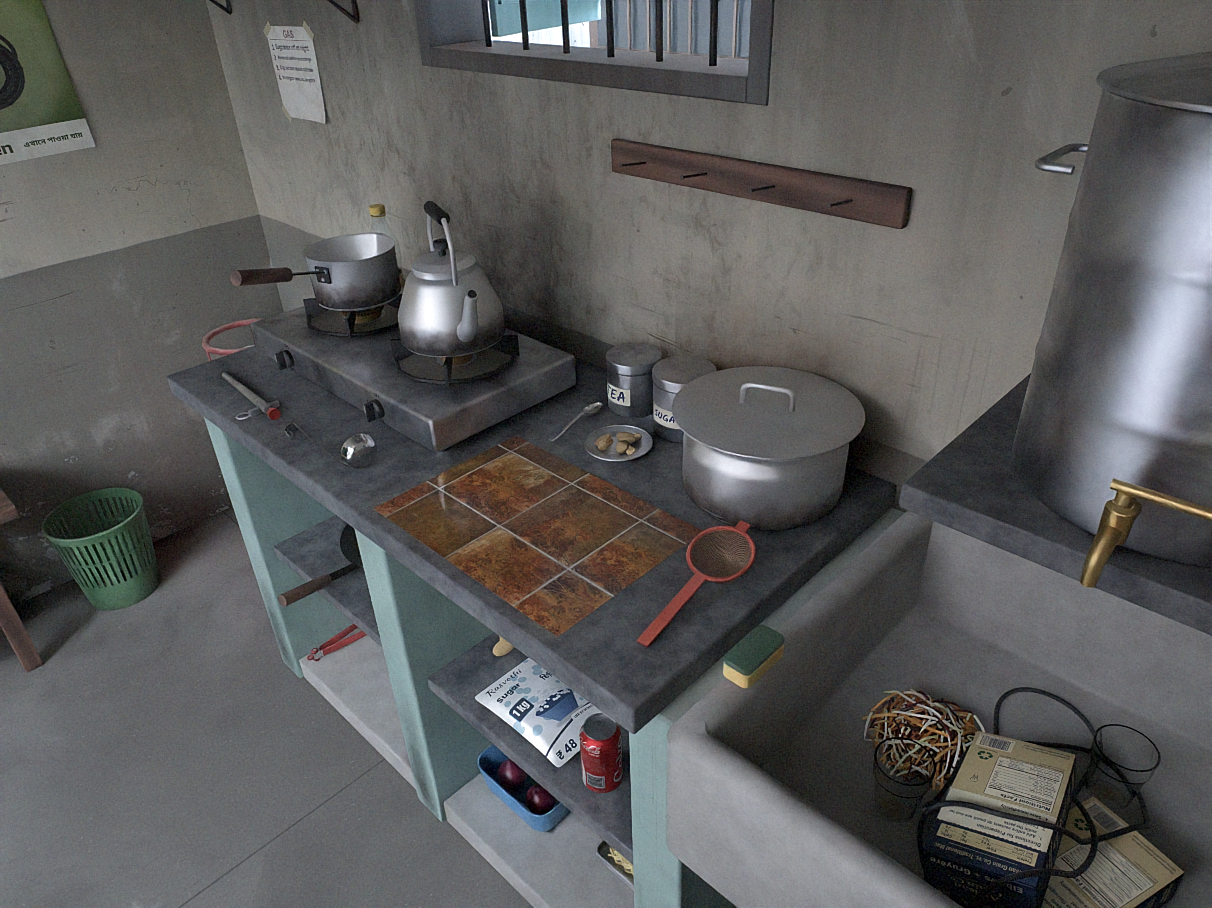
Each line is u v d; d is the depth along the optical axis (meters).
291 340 1.579
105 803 1.767
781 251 1.236
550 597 1.066
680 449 1.358
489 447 1.384
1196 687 1.018
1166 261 0.639
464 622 1.537
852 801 0.991
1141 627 1.036
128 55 2.064
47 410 2.205
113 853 1.669
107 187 2.129
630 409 1.441
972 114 0.978
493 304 1.409
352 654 2.026
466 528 1.196
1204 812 0.963
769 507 1.125
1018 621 1.154
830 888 0.784
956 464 0.876
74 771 1.839
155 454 2.450
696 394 1.215
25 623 2.250
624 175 1.391
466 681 1.500
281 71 2.018
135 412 2.368
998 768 0.931
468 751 1.678
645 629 1.013
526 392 1.426
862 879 0.749
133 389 2.343
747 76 1.160
